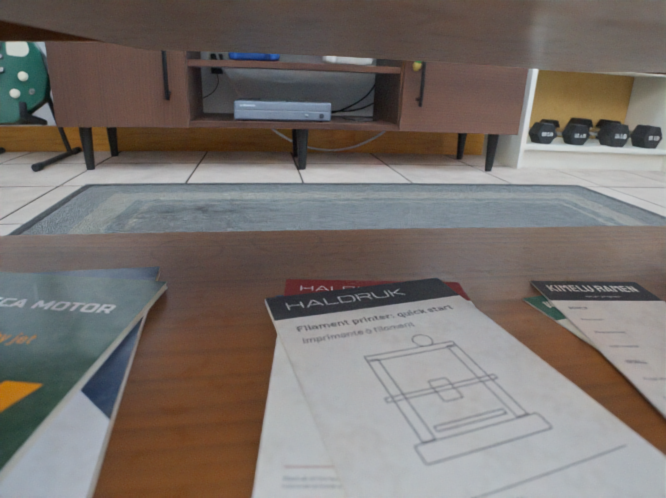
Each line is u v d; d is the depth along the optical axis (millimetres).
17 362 234
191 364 258
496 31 183
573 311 330
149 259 399
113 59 1159
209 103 1622
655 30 144
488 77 1337
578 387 249
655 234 531
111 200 972
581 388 249
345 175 1346
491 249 458
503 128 1403
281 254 423
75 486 170
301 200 1035
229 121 1290
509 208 1037
